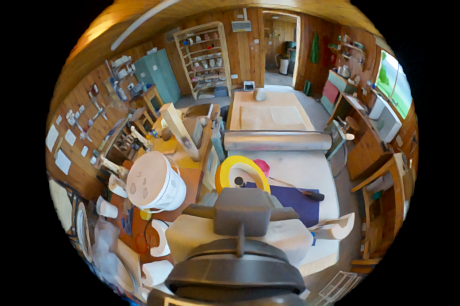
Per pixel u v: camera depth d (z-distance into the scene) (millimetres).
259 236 53
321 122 1759
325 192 367
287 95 834
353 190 899
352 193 928
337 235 154
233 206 56
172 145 791
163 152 742
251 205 56
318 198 340
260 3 796
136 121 1490
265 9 1033
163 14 569
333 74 1342
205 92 2750
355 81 980
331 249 208
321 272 443
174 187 391
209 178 850
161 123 910
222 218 55
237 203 59
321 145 429
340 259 440
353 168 1001
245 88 2615
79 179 525
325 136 427
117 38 410
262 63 2123
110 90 1054
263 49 1850
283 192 408
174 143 803
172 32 1462
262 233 53
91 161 771
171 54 1949
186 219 67
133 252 260
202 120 822
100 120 996
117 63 909
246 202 60
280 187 422
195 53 2000
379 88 499
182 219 66
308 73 2069
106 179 1108
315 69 1921
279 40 2962
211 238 51
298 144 445
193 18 1237
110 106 1166
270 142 460
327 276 350
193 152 606
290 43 2687
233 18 1310
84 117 644
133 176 348
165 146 795
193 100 2659
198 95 2788
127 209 402
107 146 981
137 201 285
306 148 451
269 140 461
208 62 2202
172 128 460
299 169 454
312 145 436
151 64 1562
